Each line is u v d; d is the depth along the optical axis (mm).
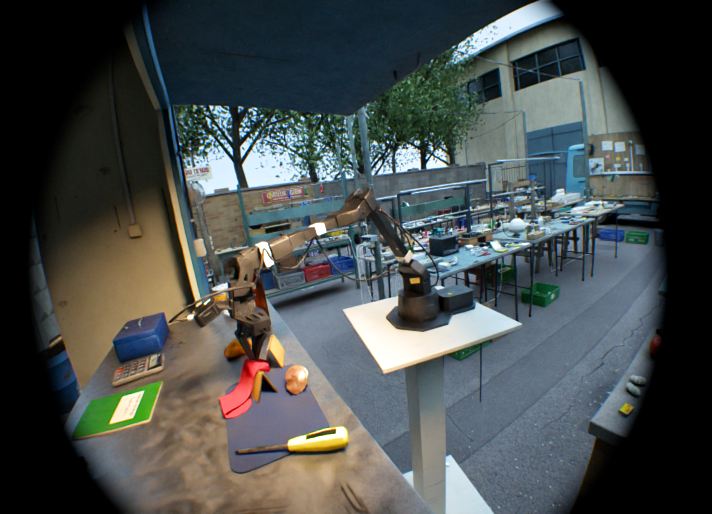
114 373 794
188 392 662
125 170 1306
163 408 608
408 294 879
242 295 569
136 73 1252
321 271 4514
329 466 420
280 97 1147
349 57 866
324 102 1239
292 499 372
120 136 1270
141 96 1284
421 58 882
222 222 7231
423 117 10791
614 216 6693
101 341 1346
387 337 814
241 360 787
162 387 695
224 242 7318
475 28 704
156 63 815
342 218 675
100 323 1336
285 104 1228
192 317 525
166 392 671
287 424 517
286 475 413
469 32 725
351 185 9991
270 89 1061
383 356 722
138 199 1353
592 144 4860
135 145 1310
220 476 420
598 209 3423
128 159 1305
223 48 747
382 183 10552
